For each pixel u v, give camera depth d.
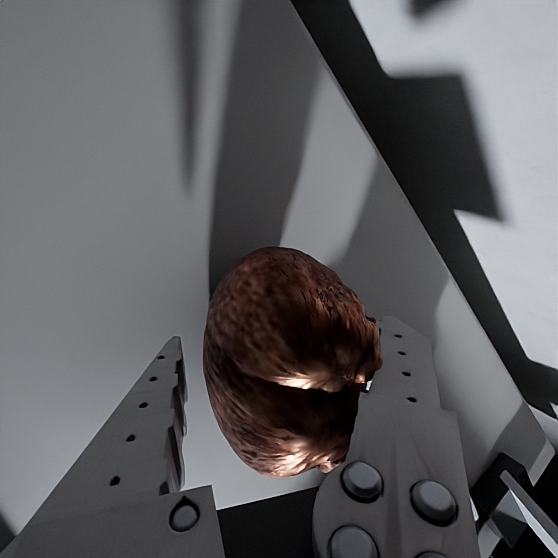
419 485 0.051
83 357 0.120
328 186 0.149
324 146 0.143
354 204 0.159
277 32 0.122
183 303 0.132
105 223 0.112
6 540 0.124
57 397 0.119
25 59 0.093
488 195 0.182
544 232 0.178
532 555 1.254
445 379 0.235
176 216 0.123
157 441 0.072
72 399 0.122
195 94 0.115
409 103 0.167
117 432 0.075
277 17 0.121
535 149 0.144
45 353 0.114
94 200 0.109
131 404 0.083
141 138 0.111
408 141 0.189
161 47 0.107
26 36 0.092
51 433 0.121
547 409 0.391
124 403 0.084
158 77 0.109
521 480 0.298
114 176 0.110
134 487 0.063
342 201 0.155
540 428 0.343
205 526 0.051
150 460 0.068
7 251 0.102
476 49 0.127
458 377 0.243
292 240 0.148
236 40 0.117
